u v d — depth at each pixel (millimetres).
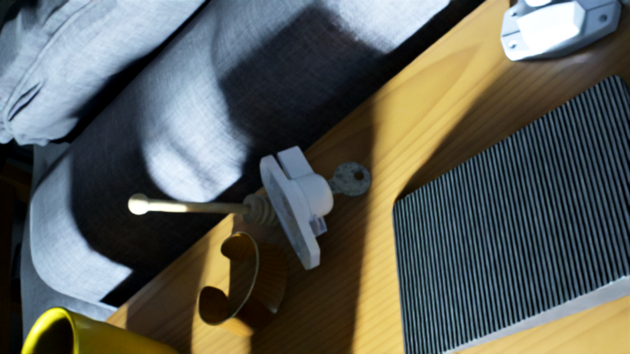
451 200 421
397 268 439
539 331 363
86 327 483
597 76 394
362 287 453
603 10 397
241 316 484
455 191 421
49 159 909
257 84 531
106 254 623
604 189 343
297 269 497
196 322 548
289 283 497
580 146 361
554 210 363
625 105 347
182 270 584
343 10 497
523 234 373
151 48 622
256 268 482
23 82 625
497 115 432
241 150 569
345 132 515
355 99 553
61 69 597
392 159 476
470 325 383
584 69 401
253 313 488
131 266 640
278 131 562
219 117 548
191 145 562
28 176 1262
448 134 452
